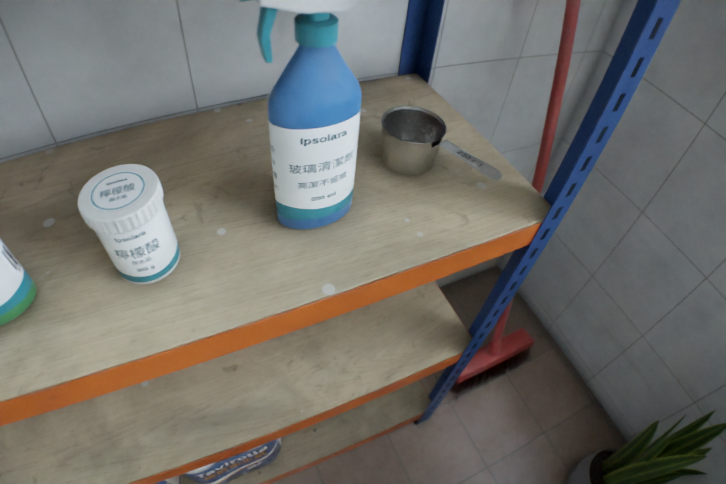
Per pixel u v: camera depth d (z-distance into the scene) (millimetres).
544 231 495
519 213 485
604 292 1040
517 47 743
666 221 823
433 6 595
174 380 676
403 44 641
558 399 1145
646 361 955
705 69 652
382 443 1050
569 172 461
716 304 750
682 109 720
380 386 696
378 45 627
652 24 294
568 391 1162
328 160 382
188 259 413
